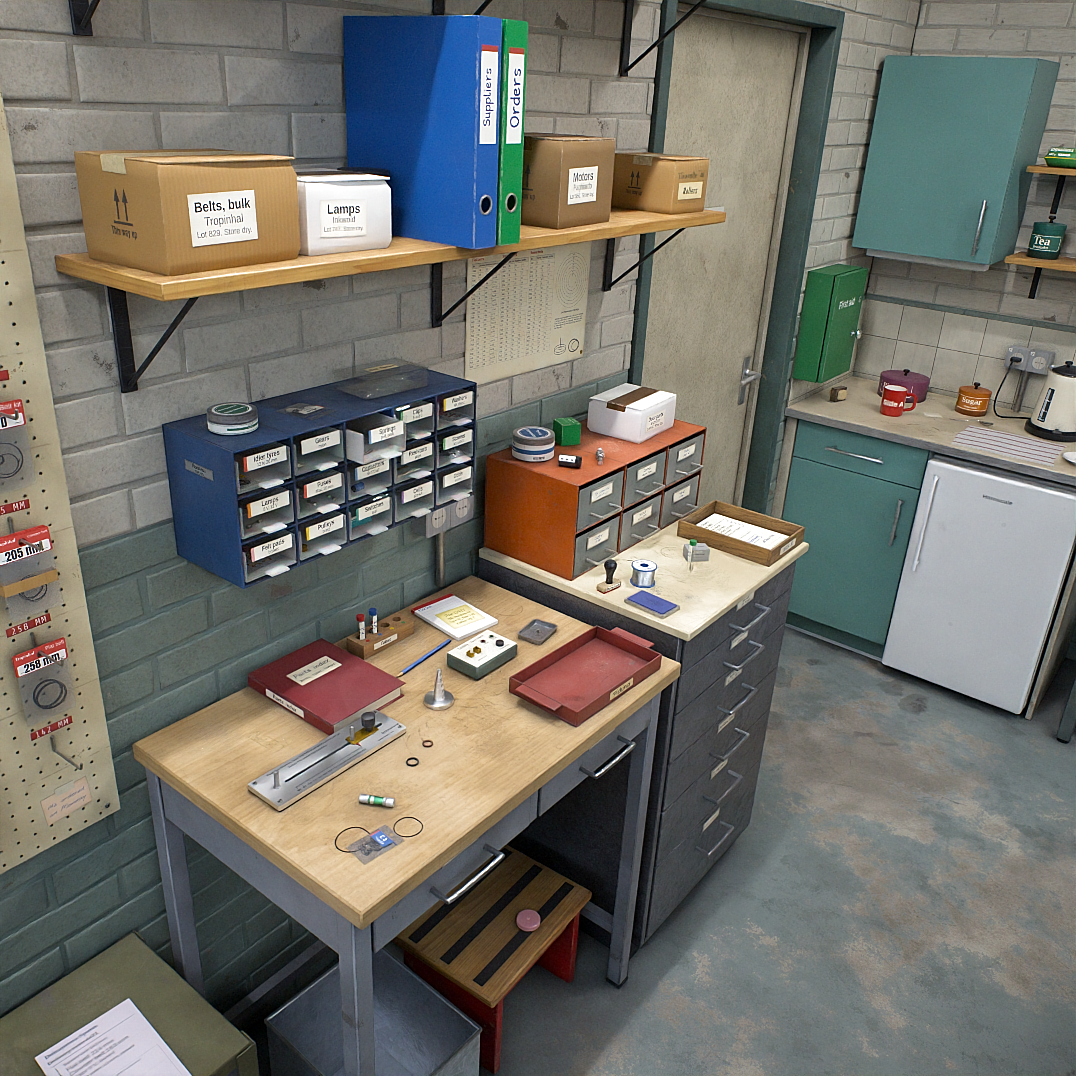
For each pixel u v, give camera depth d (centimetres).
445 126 143.2
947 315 351.2
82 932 162.8
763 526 229.5
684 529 223.3
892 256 333.1
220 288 118.7
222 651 168.8
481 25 134.7
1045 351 333.7
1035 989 224.4
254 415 144.1
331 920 134.4
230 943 192.7
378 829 139.8
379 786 148.6
